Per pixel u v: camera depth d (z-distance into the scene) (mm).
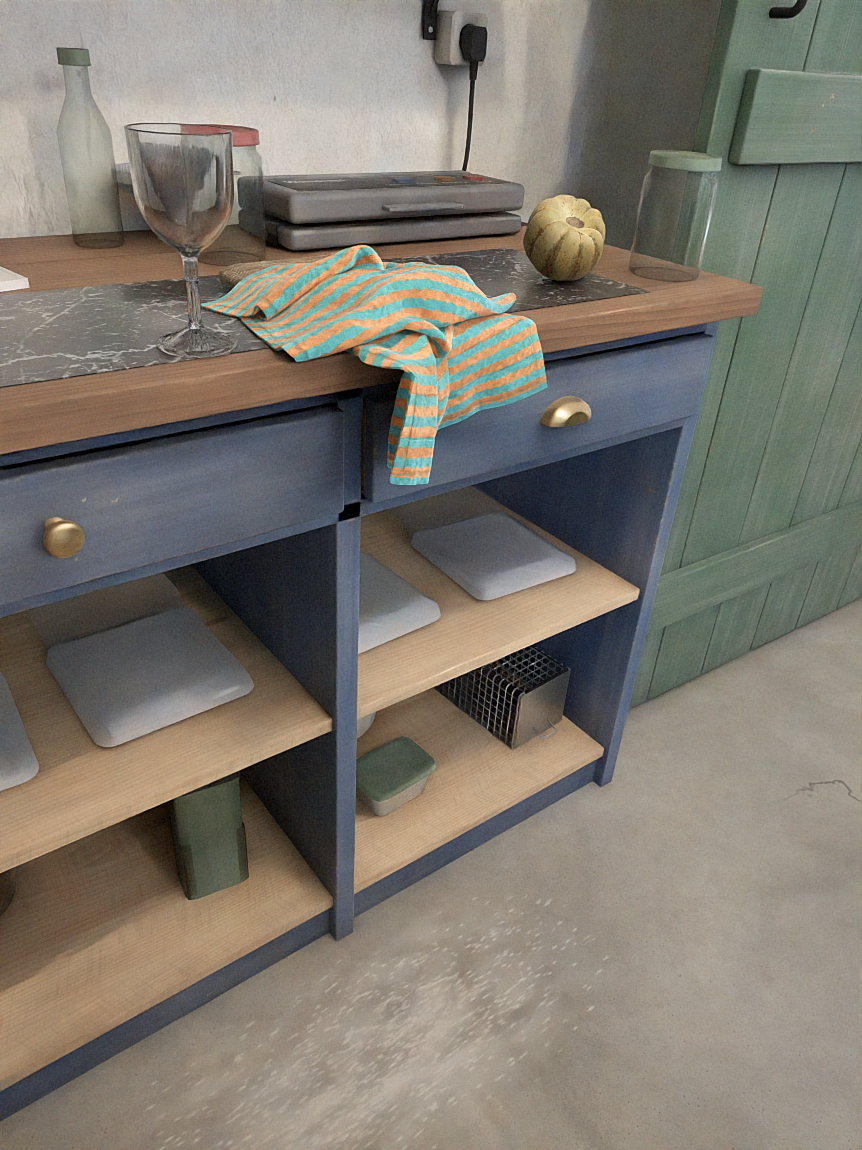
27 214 1051
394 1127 1034
